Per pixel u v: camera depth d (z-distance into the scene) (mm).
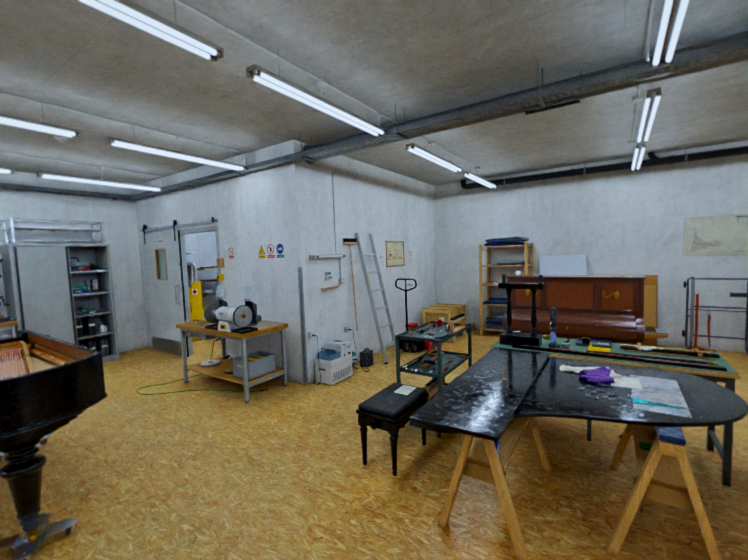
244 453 3036
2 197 5280
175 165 5380
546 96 2737
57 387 2077
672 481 1823
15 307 5056
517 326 4591
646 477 1793
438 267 7875
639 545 1969
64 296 5508
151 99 3158
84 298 6102
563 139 4759
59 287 5457
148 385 4783
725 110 3910
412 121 3693
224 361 5008
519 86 3156
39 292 5269
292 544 2059
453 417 1825
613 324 4024
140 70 2673
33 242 5568
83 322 5963
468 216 7414
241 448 3118
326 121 3822
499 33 2370
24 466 2024
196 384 4757
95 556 2024
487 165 6079
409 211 6852
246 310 4096
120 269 6550
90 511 2392
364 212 5631
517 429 2402
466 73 2891
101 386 2380
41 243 5277
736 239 5247
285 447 3109
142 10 1708
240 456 2992
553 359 2797
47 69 2614
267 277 4850
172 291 6130
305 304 4587
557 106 3070
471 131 4308
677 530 2063
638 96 3409
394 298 6431
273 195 4653
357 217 5481
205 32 2252
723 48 2178
